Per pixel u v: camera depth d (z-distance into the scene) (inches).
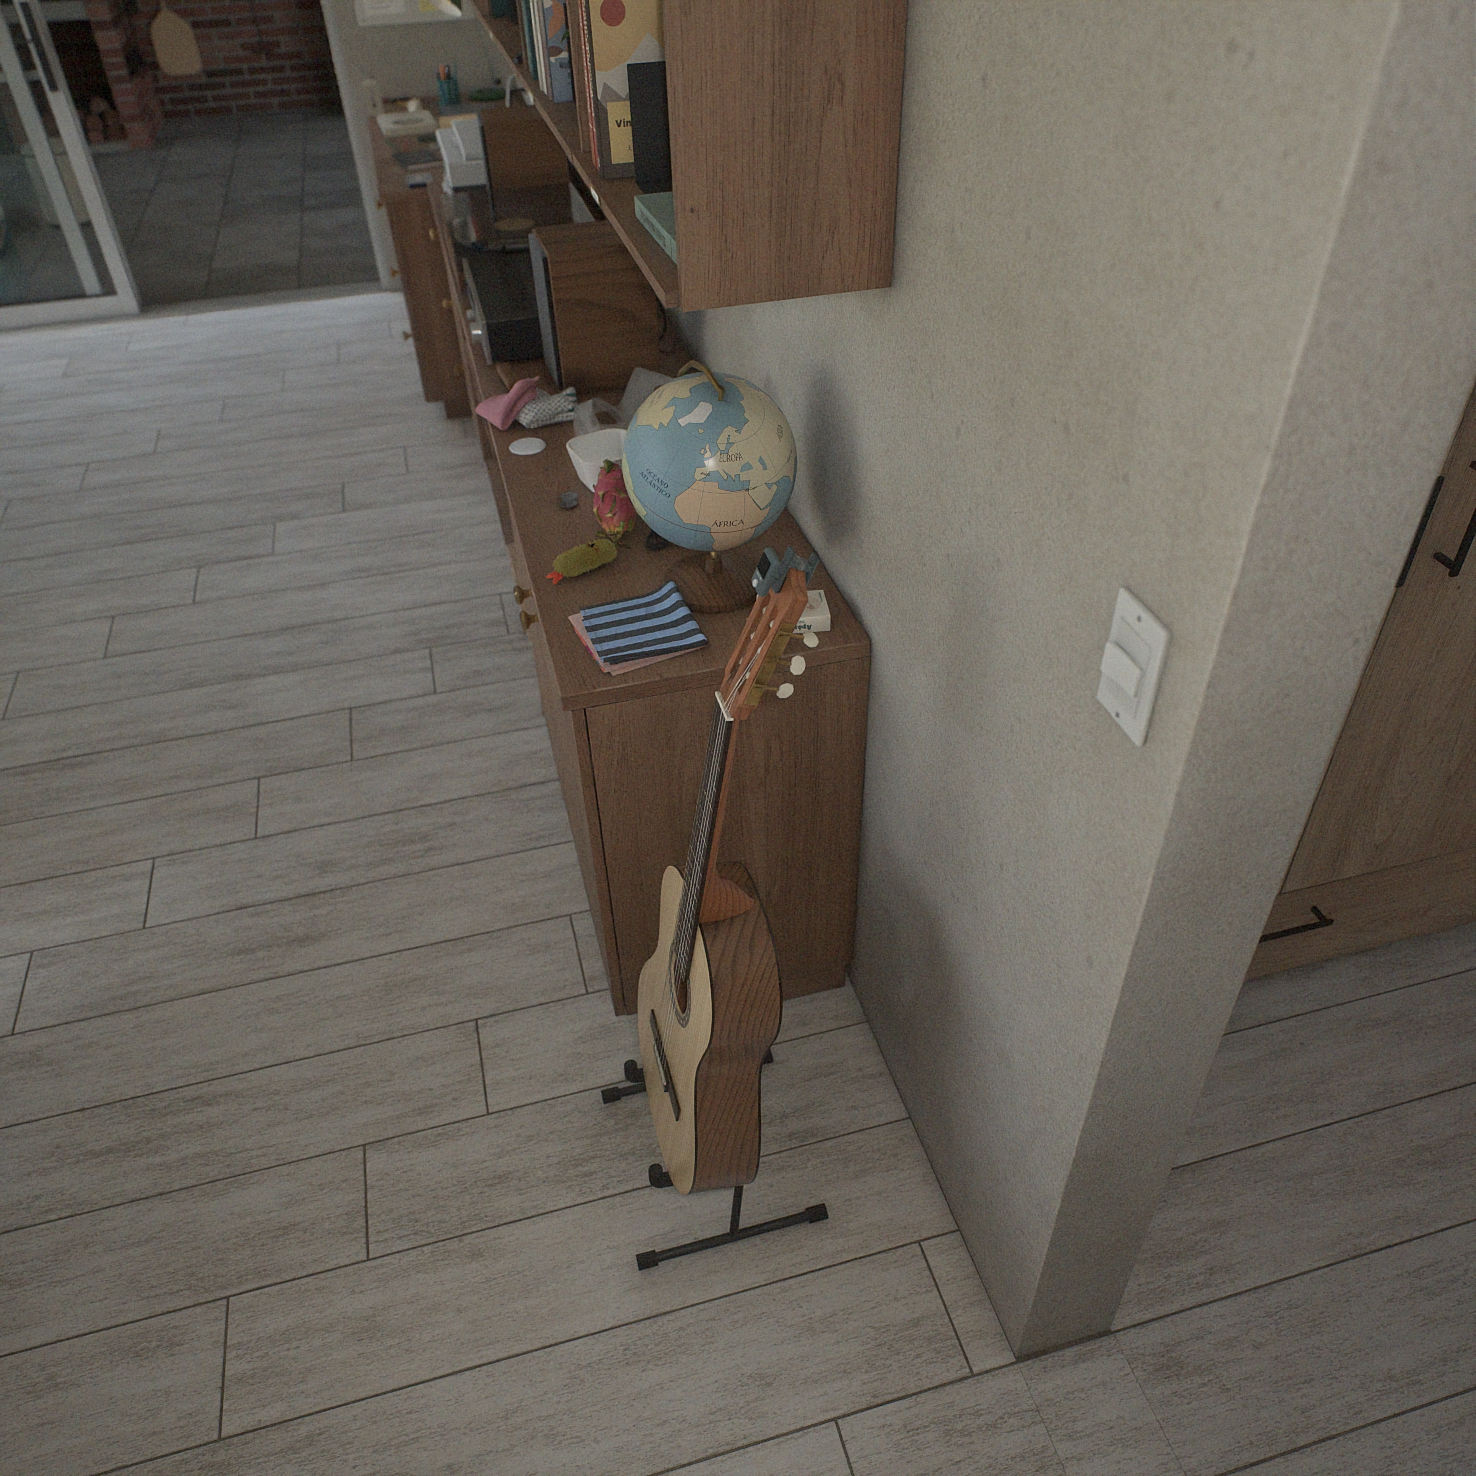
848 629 68.04
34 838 100.88
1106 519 40.26
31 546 139.31
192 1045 84.09
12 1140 78.55
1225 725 37.88
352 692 115.82
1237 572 33.95
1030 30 39.14
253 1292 70.32
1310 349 29.85
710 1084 63.27
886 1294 69.37
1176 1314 68.13
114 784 106.07
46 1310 69.77
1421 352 30.84
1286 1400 64.44
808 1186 74.73
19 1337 68.59
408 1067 82.26
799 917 80.29
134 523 143.03
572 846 98.67
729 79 47.43
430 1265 71.34
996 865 55.57
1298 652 36.68
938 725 59.53
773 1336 67.67
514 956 89.70
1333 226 27.95
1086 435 40.50
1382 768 71.45
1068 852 47.90
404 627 124.40
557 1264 71.21
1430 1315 67.74
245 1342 68.09
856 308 59.74
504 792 104.05
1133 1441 63.05
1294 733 39.06
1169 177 33.52
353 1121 79.07
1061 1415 64.12
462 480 149.71
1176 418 35.34
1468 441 57.07
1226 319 32.29
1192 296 33.52
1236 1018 83.82
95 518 144.22
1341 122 27.10
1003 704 51.36
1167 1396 64.74
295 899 94.75
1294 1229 71.85
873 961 79.88
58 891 96.03
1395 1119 77.42
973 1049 63.57
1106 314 37.92
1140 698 39.77
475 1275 70.81
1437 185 27.95
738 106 48.14
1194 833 40.95
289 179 262.13
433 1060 82.66
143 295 205.74
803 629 67.70
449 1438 63.93
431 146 161.59
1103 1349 66.71
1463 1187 73.69
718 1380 65.90
